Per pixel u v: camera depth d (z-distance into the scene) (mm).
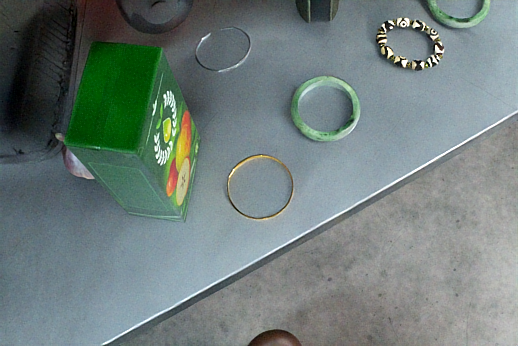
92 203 675
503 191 916
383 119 687
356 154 676
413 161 670
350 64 709
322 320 873
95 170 535
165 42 731
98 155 493
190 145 640
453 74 699
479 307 866
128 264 652
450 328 860
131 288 644
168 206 606
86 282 648
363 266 894
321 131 686
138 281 646
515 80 693
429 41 713
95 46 511
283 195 666
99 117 490
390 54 699
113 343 638
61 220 671
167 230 661
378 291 882
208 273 645
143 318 634
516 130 944
